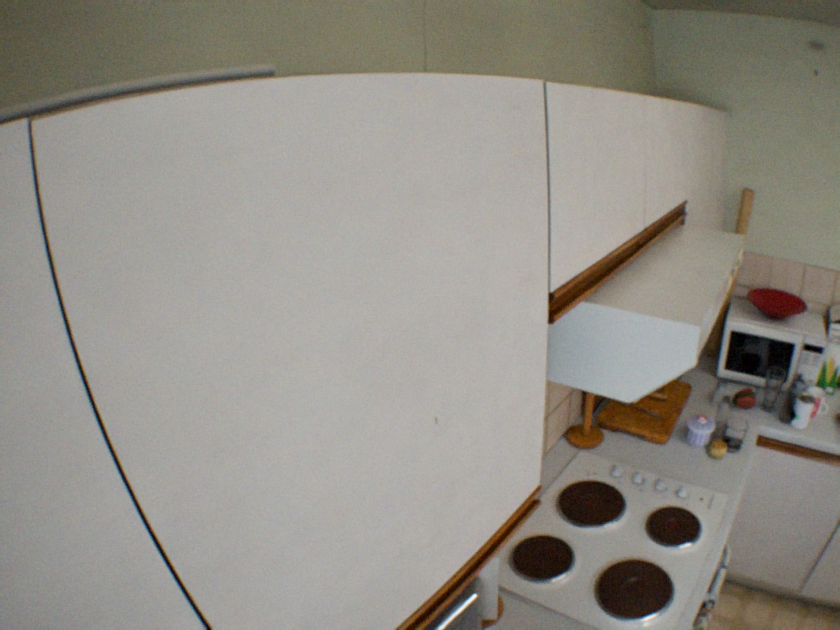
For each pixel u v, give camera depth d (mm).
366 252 372
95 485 234
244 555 329
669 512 1194
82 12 381
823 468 1363
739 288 1928
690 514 1170
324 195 331
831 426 1398
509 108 478
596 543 1158
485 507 605
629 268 836
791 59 1434
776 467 1498
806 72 1412
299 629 386
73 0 366
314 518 379
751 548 1636
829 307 1641
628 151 768
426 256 425
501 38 967
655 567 1030
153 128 229
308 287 337
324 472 380
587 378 746
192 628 296
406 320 421
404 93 366
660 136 914
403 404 439
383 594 475
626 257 853
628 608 935
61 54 381
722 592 1770
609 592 989
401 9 742
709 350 1987
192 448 286
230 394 303
